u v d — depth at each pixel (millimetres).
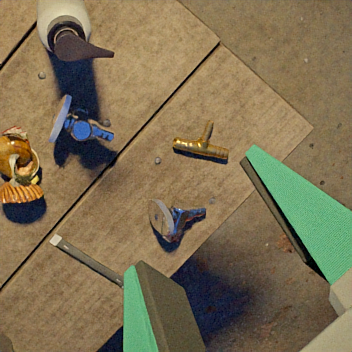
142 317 109
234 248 1756
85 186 671
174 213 680
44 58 599
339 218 88
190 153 681
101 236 703
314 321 1955
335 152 1689
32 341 748
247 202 1697
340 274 81
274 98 673
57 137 639
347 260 81
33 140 634
